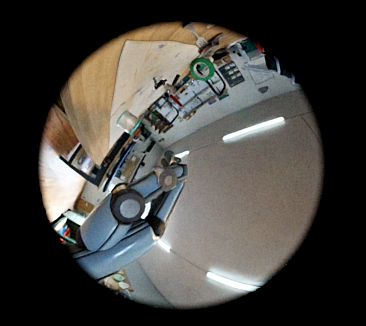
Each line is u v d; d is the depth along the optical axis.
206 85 1.960
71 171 1.080
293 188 0.644
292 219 0.494
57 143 0.476
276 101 1.280
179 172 0.083
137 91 0.169
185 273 0.938
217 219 1.259
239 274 0.531
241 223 0.974
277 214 0.681
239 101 2.005
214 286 0.566
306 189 0.480
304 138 0.645
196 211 1.622
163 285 0.904
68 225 0.900
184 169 0.086
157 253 1.560
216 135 2.427
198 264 0.953
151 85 0.213
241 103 2.027
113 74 0.061
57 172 0.624
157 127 3.616
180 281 0.857
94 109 0.080
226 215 1.197
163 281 0.979
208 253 0.996
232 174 1.504
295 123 0.820
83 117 0.068
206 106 2.523
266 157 1.145
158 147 4.977
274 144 1.100
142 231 0.050
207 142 2.562
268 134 1.255
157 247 1.676
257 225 0.804
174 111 3.004
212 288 0.553
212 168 1.928
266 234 0.654
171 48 0.089
